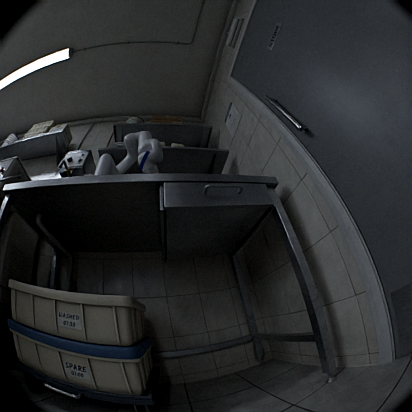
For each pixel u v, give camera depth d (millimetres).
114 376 265
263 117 918
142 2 773
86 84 1378
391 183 310
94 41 967
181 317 858
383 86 254
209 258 1136
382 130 310
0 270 303
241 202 620
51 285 637
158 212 731
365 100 337
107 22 833
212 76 1708
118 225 744
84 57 1075
